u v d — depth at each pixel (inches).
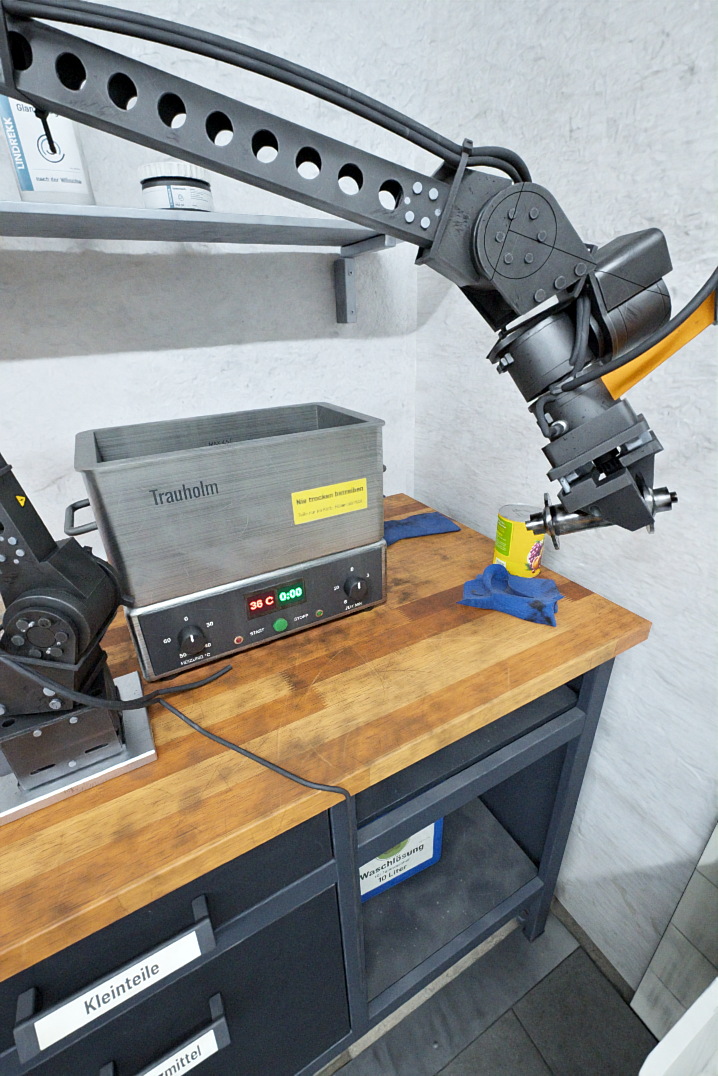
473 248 12.12
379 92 30.96
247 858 17.91
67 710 16.61
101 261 28.55
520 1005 35.70
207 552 20.41
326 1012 26.00
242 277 32.46
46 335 28.55
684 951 29.79
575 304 13.54
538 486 32.73
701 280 21.61
